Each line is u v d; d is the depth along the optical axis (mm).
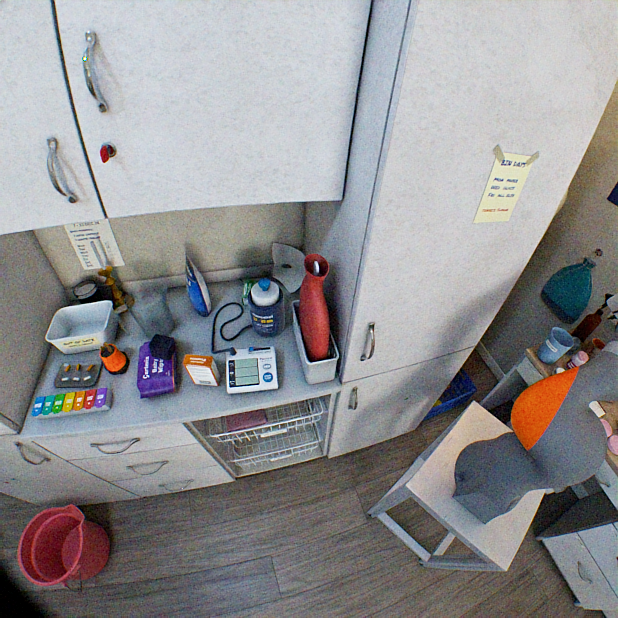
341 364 771
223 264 990
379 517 1088
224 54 338
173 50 306
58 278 733
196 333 828
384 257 535
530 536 1148
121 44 270
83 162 340
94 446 579
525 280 1670
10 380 465
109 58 274
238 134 424
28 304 577
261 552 978
